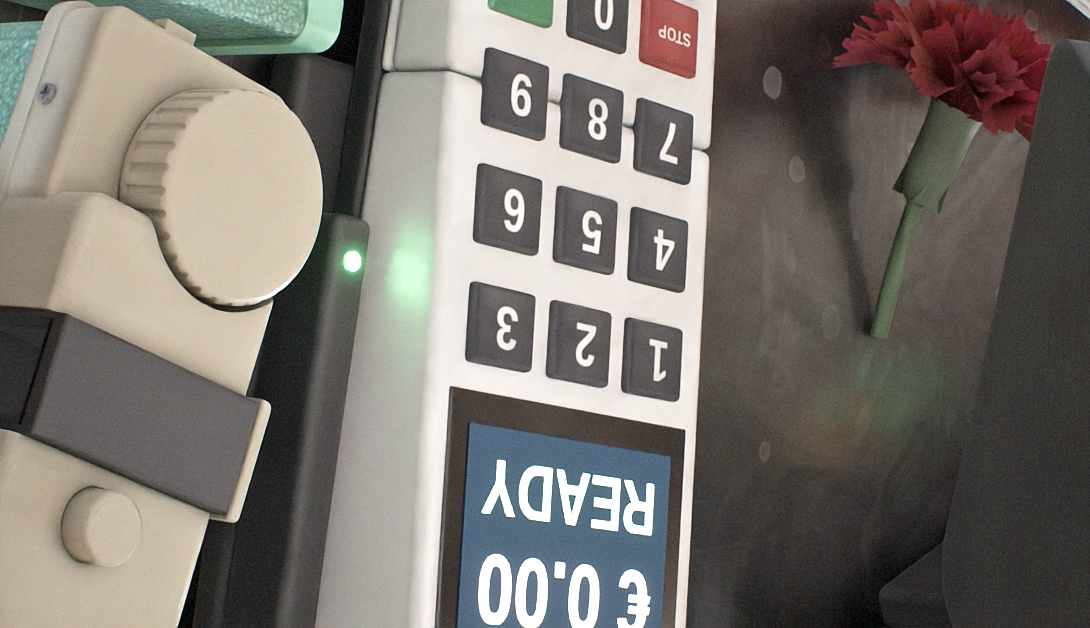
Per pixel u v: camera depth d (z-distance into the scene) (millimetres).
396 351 462
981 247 667
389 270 466
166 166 359
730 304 588
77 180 359
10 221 359
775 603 608
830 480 622
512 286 473
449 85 464
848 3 617
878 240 632
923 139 615
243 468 370
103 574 355
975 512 123
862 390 630
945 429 659
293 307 462
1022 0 677
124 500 350
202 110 362
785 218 602
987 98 591
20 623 344
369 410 464
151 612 362
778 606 609
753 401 597
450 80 464
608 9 495
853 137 622
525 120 475
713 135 581
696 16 516
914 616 621
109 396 351
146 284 358
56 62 365
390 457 459
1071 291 111
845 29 617
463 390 461
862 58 603
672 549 504
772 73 596
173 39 371
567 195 483
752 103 591
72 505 349
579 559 482
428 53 467
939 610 615
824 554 622
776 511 606
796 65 603
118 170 365
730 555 593
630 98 502
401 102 470
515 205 472
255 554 459
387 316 464
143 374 355
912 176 616
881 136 630
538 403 476
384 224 468
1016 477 116
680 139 510
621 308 496
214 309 368
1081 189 110
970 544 123
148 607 361
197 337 366
